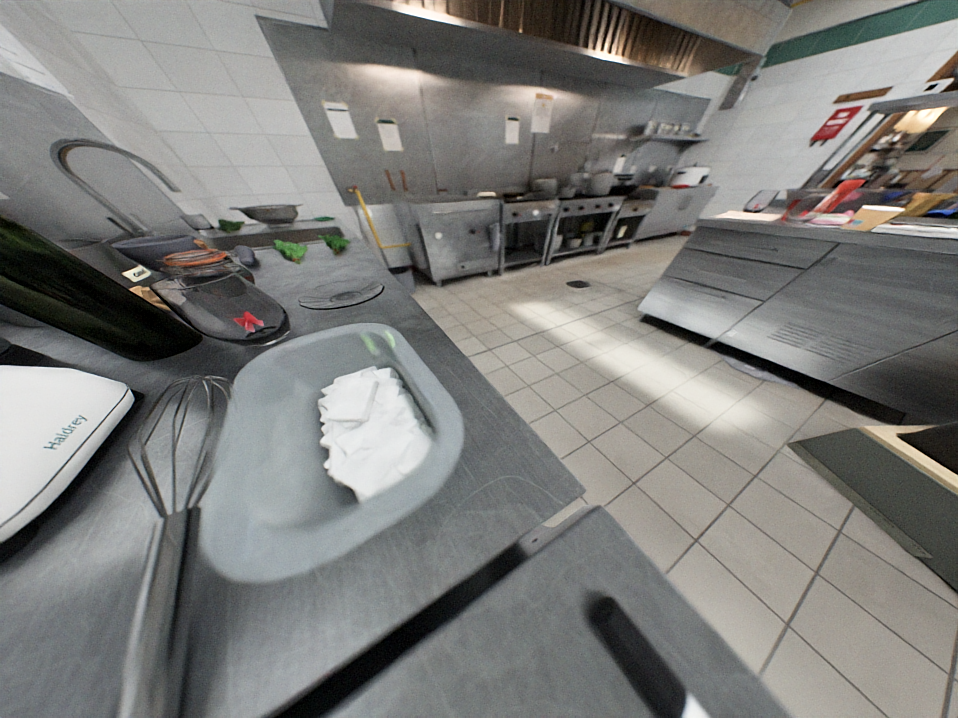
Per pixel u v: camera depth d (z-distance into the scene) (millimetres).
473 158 2161
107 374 275
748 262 1034
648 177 3356
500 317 1763
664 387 1147
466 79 1759
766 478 798
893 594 575
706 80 2672
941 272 701
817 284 904
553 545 137
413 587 125
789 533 676
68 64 940
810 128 2517
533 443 190
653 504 744
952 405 785
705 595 581
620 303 1903
